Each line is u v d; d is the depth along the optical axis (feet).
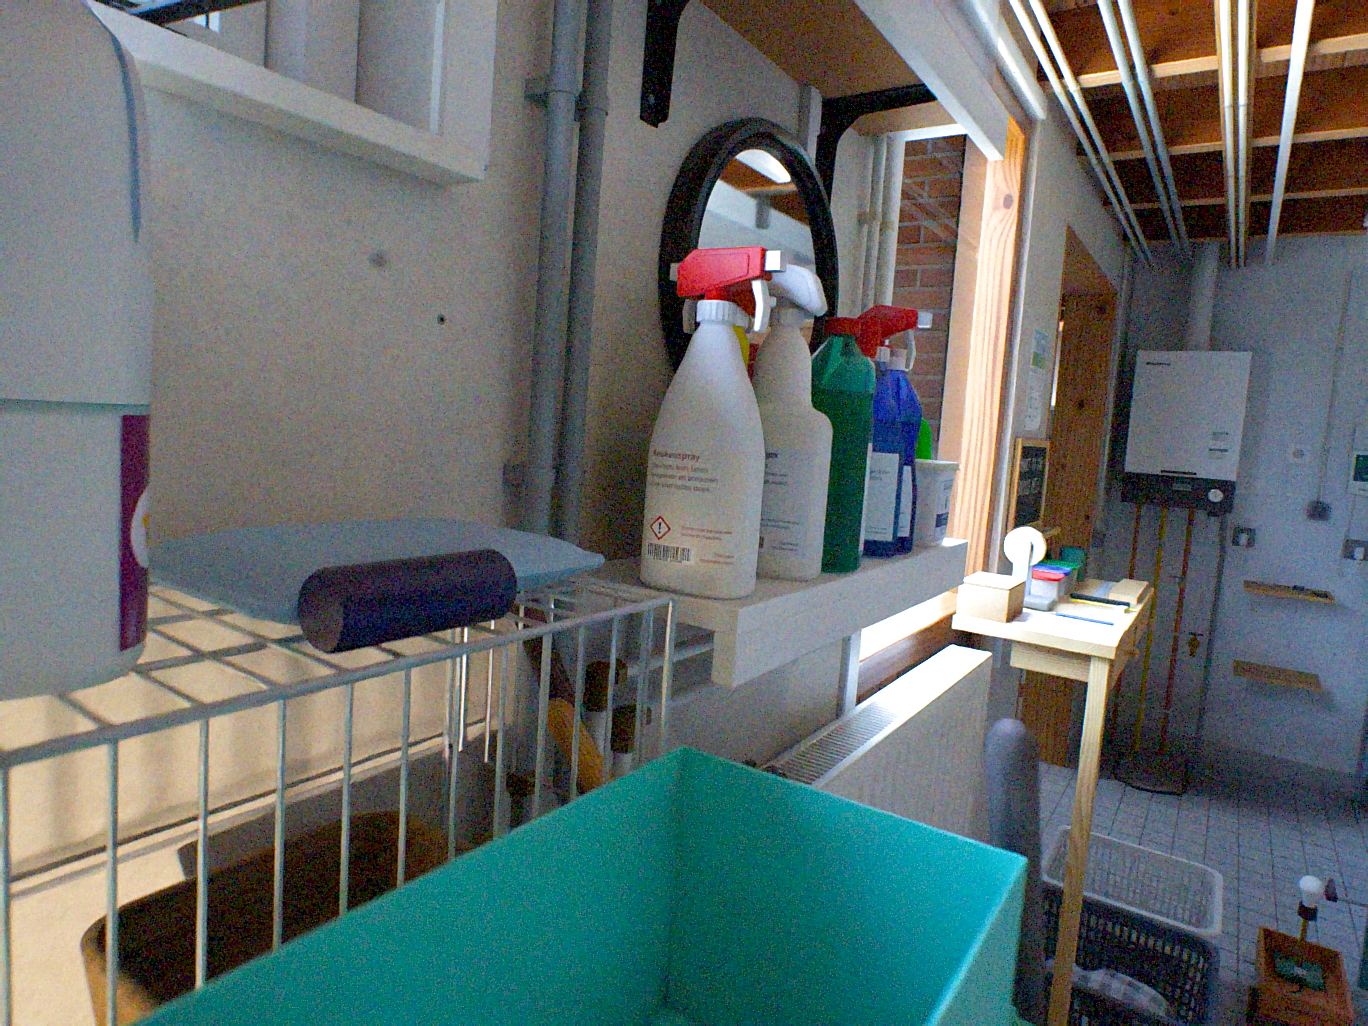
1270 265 12.050
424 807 2.191
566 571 1.685
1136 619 6.567
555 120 2.170
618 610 1.576
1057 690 12.272
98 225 0.917
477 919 1.207
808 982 1.496
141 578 1.016
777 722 3.927
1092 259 9.693
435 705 2.187
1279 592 11.507
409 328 1.997
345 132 1.667
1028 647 5.968
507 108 2.173
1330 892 7.117
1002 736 1.247
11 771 1.413
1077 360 11.990
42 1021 1.489
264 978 0.932
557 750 2.473
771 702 3.851
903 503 3.285
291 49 2.042
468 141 2.032
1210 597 12.723
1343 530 11.779
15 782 1.420
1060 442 12.154
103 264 0.925
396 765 2.100
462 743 2.125
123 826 1.573
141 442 0.999
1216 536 12.656
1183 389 11.920
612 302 2.611
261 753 1.793
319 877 1.767
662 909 1.633
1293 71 6.003
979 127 3.434
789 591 2.429
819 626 2.585
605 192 2.528
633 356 2.728
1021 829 1.279
